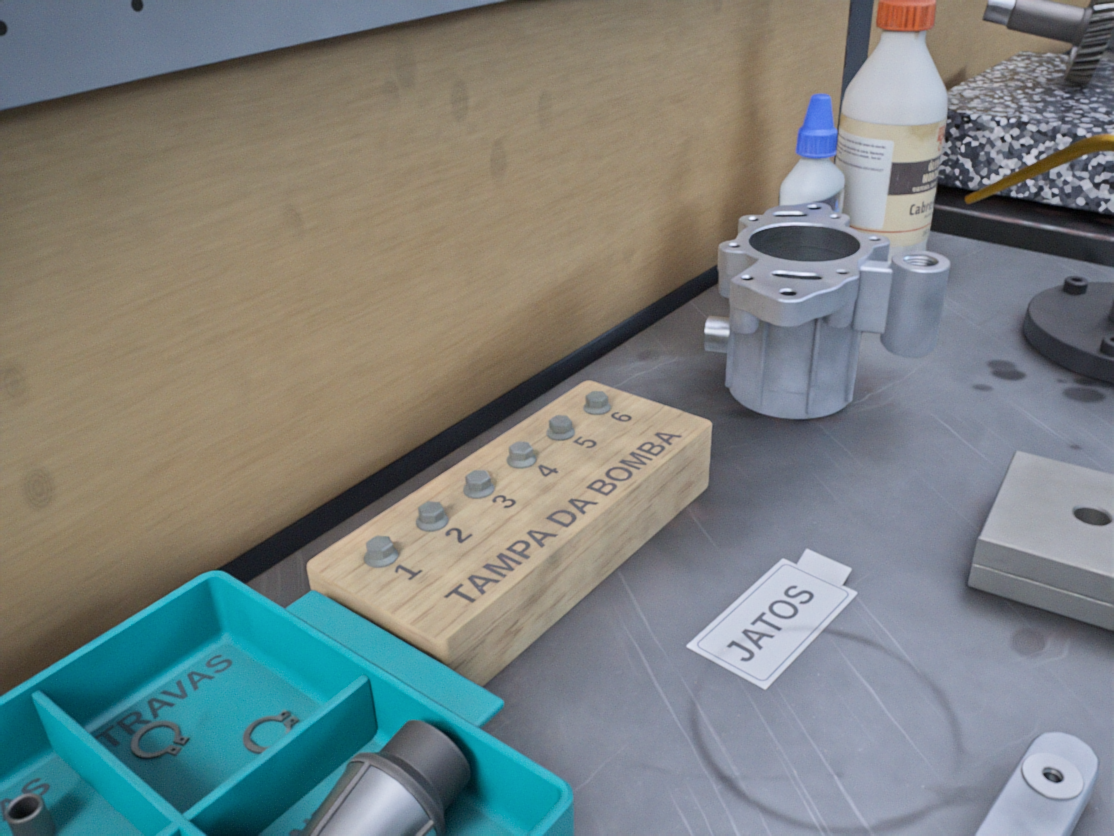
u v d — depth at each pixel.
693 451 0.393
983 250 0.629
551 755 0.297
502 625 0.320
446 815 0.275
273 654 0.326
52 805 0.281
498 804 0.274
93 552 0.332
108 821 0.276
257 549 0.392
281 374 0.374
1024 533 0.345
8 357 0.291
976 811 0.274
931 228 0.714
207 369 0.348
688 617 0.347
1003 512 0.356
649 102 0.513
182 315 0.333
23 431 0.301
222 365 0.352
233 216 0.338
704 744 0.299
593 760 0.295
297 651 0.313
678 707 0.312
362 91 0.366
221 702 0.314
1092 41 0.707
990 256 0.620
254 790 0.265
